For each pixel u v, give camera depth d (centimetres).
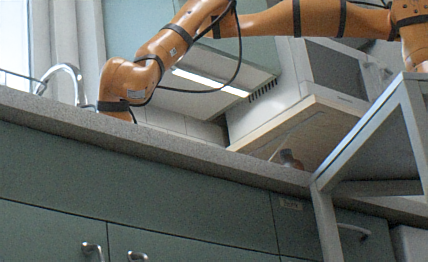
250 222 168.2
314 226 178.7
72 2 276.2
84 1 272.6
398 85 145.3
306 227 177.1
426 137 137.2
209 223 161.6
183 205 160.3
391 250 190.0
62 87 254.2
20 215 138.5
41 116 147.3
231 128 262.3
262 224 169.8
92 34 262.7
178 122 260.3
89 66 258.6
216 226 162.2
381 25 184.3
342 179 174.7
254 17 189.9
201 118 266.3
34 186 143.2
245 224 167.0
